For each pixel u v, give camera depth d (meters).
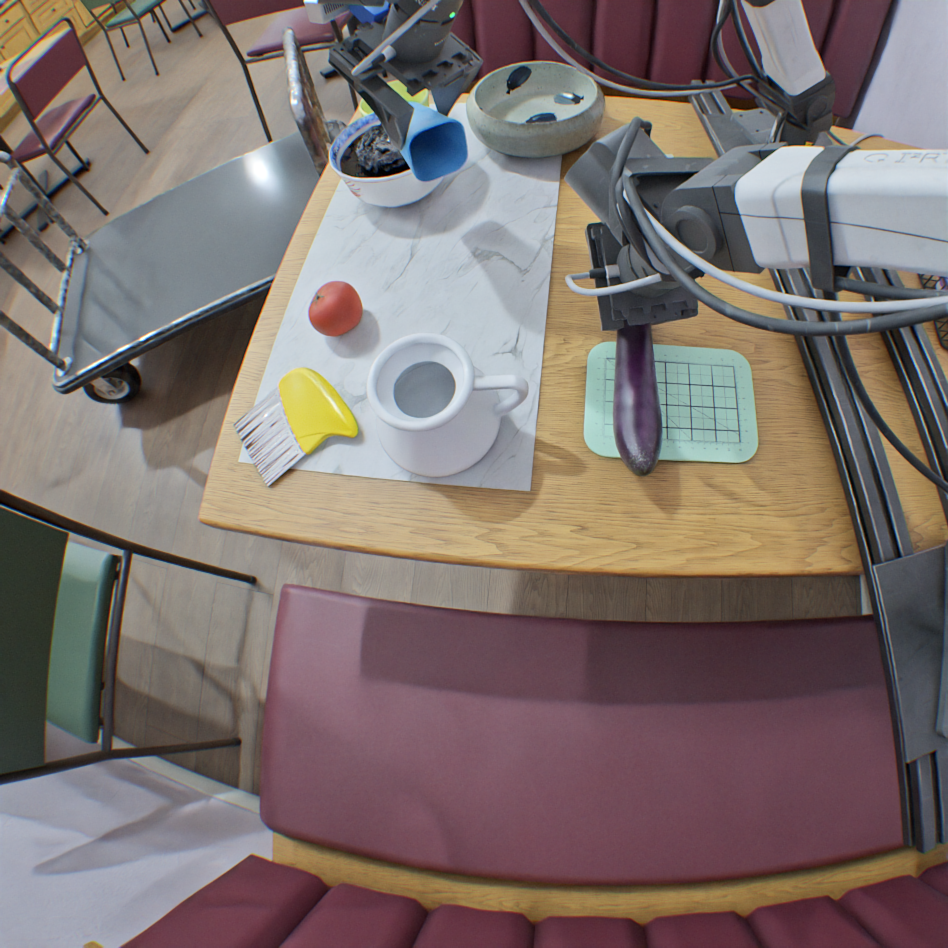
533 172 0.694
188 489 1.246
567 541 0.479
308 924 0.378
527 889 0.583
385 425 0.474
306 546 1.192
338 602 0.723
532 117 0.725
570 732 0.646
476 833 0.575
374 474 0.505
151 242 1.281
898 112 1.012
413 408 0.530
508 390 0.546
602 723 0.651
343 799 0.586
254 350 0.571
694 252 0.307
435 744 0.636
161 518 1.205
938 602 0.398
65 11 2.581
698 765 0.617
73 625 0.658
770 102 0.578
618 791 0.605
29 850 0.316
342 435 0.512
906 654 0.379
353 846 0.552
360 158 0.612
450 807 0.593
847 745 0.617
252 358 0.566
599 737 0.641
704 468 0.510
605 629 0.712
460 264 0.621
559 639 0.706
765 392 0.547
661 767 0.619
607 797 0.601
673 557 0.472
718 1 1.012
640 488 0.502
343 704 0.653
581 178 0.357
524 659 0.693
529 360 0.562
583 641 0.705
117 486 1.239
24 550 0.490
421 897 0.568
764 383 0.552
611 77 1.216
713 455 0.512
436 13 0.346
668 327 0.582
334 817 0.571
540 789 0.608
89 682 0.619
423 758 0.625
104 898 0.320
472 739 0.643
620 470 0.510
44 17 2.383
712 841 0.562
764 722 0.642
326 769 0.606
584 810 0.594
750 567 0.466
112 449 1.291
